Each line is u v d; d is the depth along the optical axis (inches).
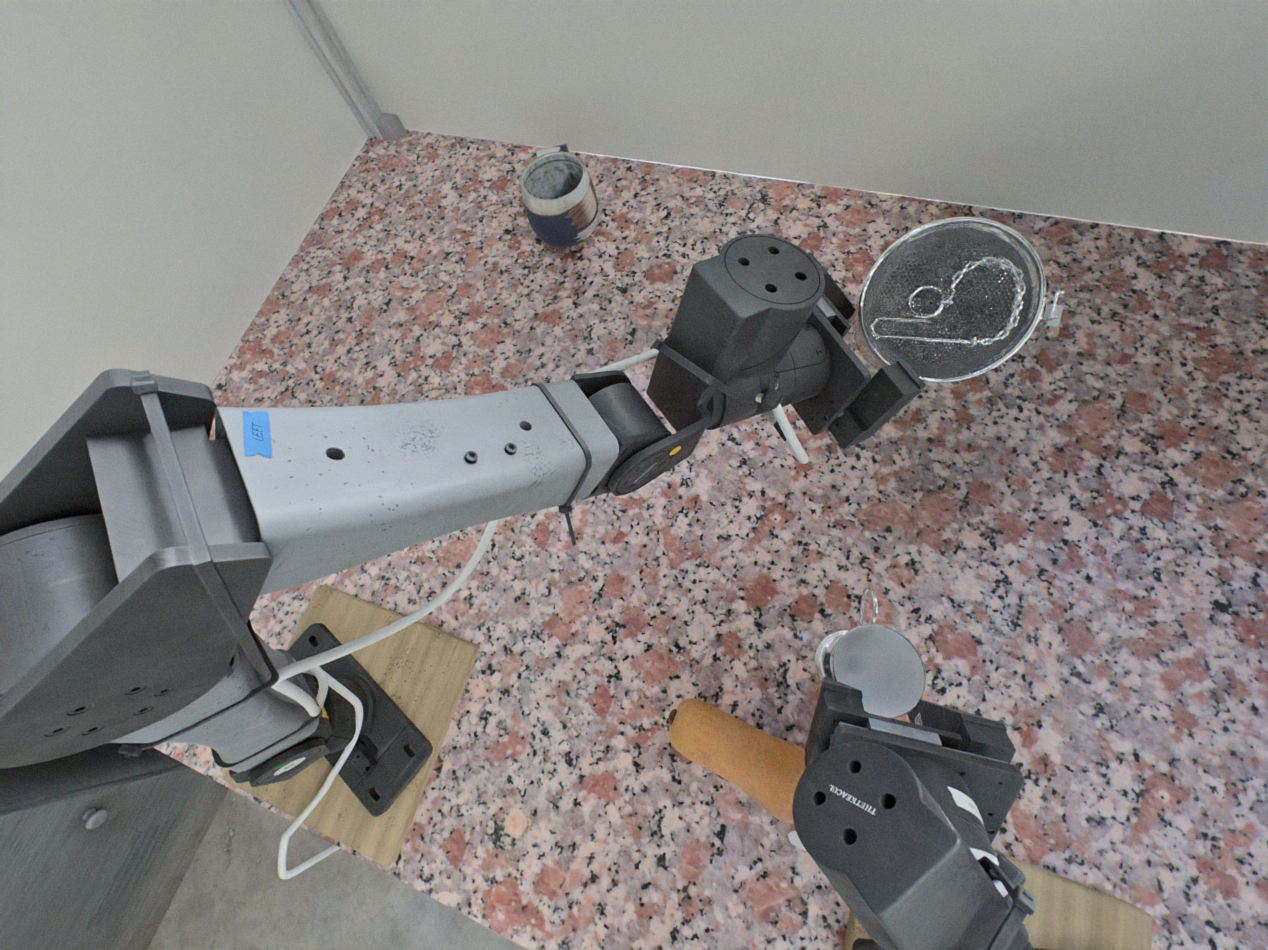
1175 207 21.77
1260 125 18.37
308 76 27.67
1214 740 16.52
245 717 10.59
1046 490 19.79
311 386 26.24
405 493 7.83
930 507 20.15
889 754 9.18
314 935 47.56
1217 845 15.65
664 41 22.34
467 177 29.91
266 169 26.88
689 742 16.93
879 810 8.47
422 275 27.80
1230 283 21.61
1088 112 19.69
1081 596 18.41
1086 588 18.47
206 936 48.71
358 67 28.94
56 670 5.62
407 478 8.02
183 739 9.67
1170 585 18.16
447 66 27.01
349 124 30.81
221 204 25.27
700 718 17.20
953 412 21.32
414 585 21.89
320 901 48.43
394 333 26.70
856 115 22.56
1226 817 15.84
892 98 21.47
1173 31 16.88
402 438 8.49
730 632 19.57
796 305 10.18
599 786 18.40
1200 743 16.54
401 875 18.28
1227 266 21.88
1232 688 16.92
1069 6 17.14
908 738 12.03
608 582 20.84
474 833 18.43
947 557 19.45
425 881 18.12
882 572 19.57
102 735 7.35
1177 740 16.65
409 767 18.49
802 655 18.97
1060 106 19.80
